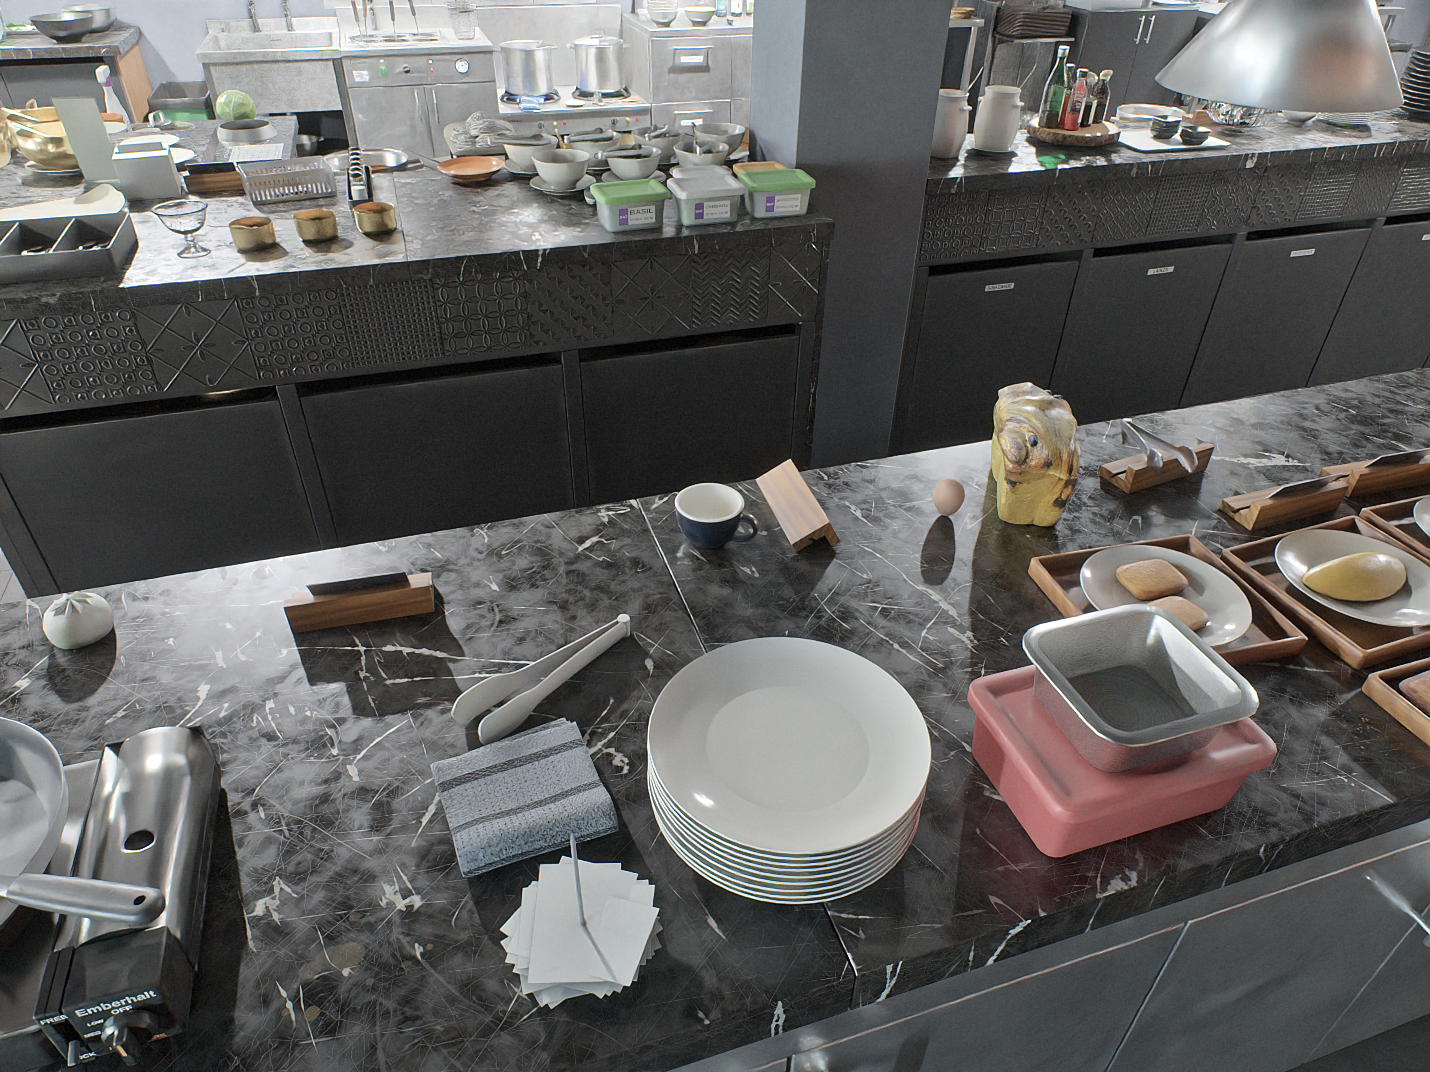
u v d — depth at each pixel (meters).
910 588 1.216
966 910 0.844
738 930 0.825
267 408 2.124
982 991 0.984
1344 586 1.180
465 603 1.177
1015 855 0.891
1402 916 1.277
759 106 2.618
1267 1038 1.406
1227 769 0.865
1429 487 1.434
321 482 2.264
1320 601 1.158
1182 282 3.126
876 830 0.796
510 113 5.409
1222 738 0.900
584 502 2.534
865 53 2.349
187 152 2.634
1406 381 1.729
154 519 2.188
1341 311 3.438
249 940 0.810
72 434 2.024
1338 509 1.381
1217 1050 1.360
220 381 2.055
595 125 5.603
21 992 0.706
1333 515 1.368
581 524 1.320
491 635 1.130
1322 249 3.239
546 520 1.327
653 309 2.279
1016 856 0.891
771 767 0.870
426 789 0.943
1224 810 0.938
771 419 2.576
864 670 0.956
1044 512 1.315
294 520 2.300
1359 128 3.183
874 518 1.343
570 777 0.930
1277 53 0.840
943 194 2.662
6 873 0.746
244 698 1.040
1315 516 1.365
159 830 0.801
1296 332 3.431
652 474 2.555
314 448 2.212
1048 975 1.010
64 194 2.359
